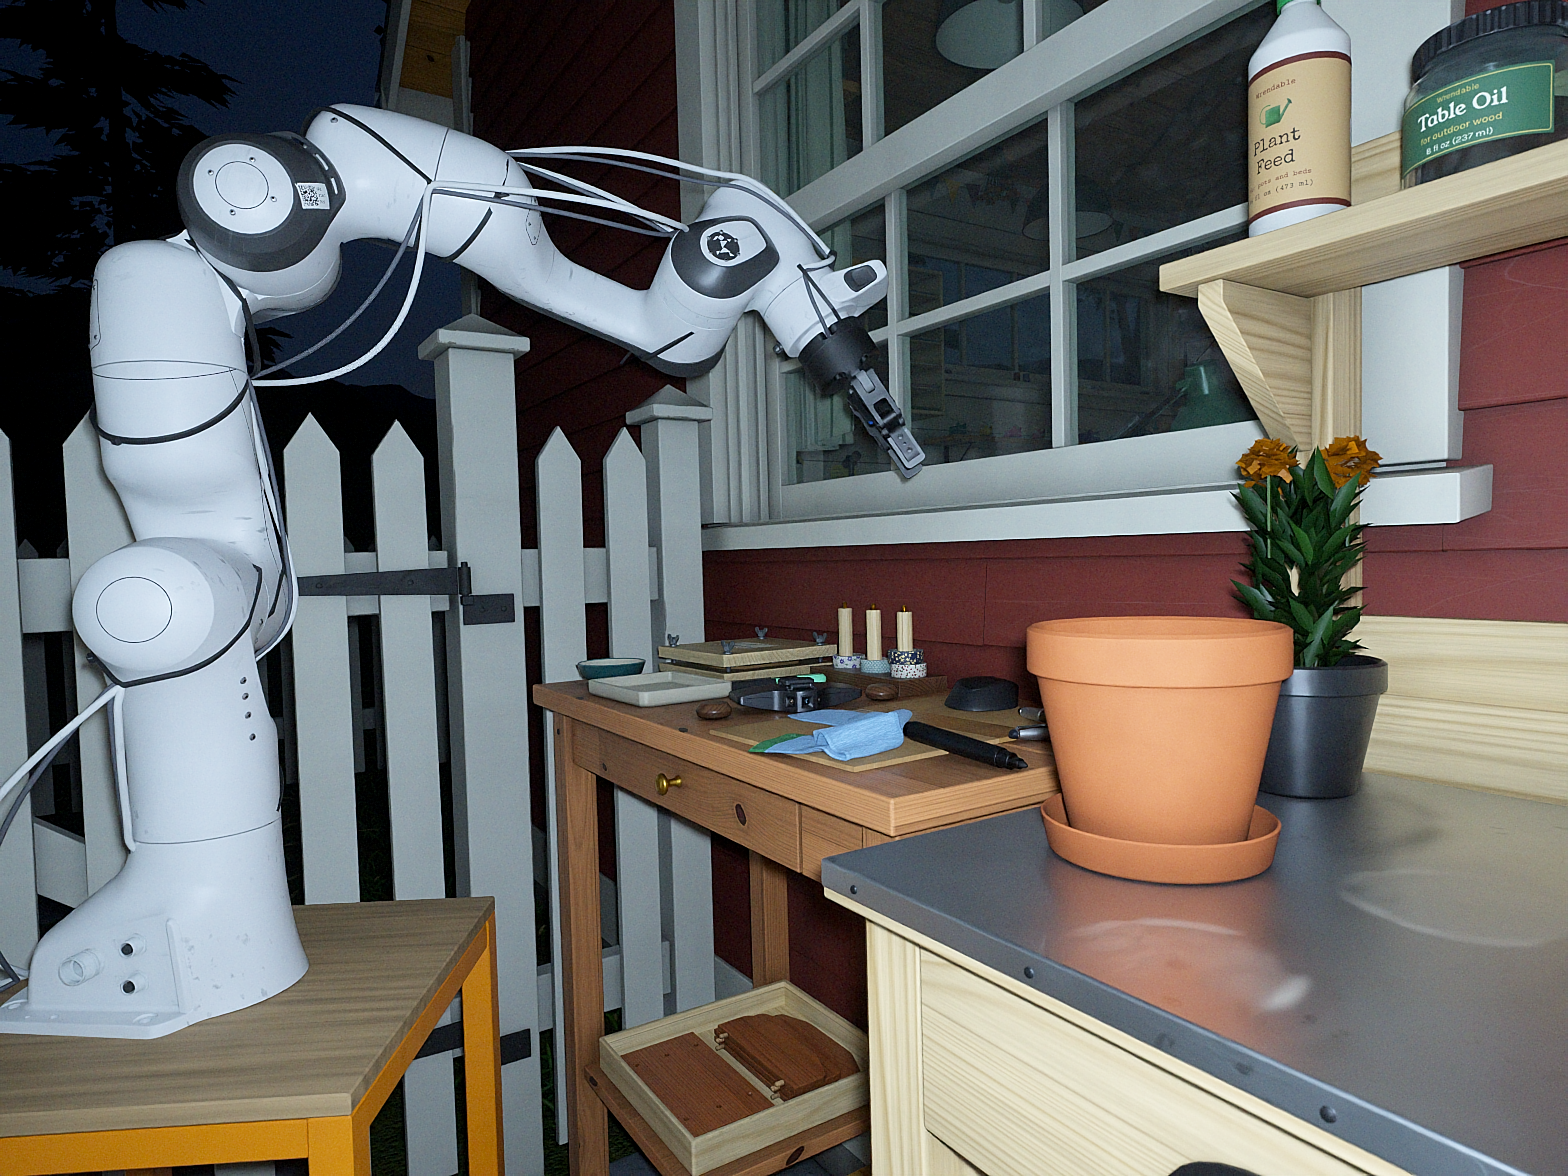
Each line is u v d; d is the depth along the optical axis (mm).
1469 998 341
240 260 754
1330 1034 318
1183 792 461
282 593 875
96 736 1097
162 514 815
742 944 1643
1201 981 359
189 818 774
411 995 799
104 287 759
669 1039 1266
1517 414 671
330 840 1232
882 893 470
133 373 755
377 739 3979
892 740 761
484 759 1337
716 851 1716
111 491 1100
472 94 2778
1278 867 481
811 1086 1146
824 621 1385
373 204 825
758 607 1544
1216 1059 320
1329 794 601
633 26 1837
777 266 956
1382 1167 278
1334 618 693
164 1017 752
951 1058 461
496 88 2592
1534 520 659
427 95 3025
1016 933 407
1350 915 418
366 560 1266
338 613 1232
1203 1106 346
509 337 1327
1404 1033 318
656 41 1762
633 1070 1193
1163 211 4696
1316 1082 292
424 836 1295
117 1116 646
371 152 810
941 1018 466
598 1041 1264
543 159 2304
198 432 768
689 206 1640
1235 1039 316
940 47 2025
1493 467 681
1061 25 2015
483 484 1329
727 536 1519
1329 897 440
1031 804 750
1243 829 478
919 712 943
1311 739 595
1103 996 358
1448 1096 282
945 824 701
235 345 809
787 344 985
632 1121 1126
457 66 2836
